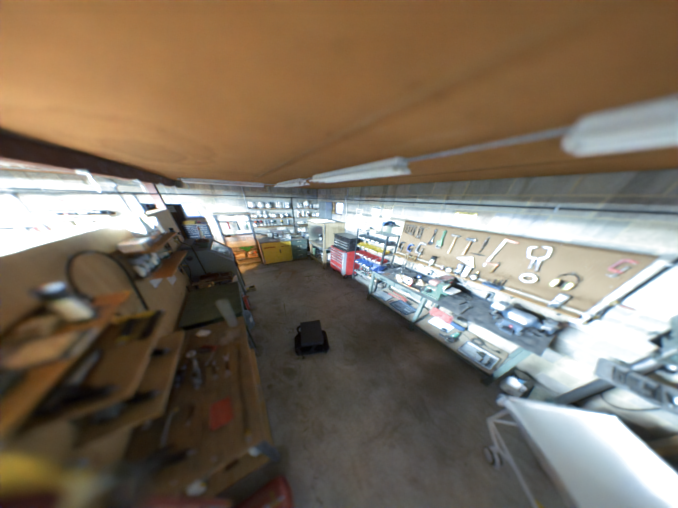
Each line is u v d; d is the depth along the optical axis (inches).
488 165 43.79
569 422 42.58
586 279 55.41
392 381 72.48
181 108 19.74
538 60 11.53
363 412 61.60
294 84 14.85
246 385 42.32
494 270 75.47
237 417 36.17
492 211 71.19
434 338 88.12
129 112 21.19
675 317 43.61
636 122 16.08
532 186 60.03
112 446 29.19
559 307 62.64
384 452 52.01
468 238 78.65
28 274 25.81
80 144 37.00
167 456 29.76
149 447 31.50
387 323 106.47
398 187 105.36
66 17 9.73
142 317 37.66
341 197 159.58
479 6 8.49
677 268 43.65
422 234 99.74
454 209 82.88
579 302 57.97
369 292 126.28
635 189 45.26
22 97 18.53
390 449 52.68
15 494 8.75
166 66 13.25
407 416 60.89
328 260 185.20
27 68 14.00
